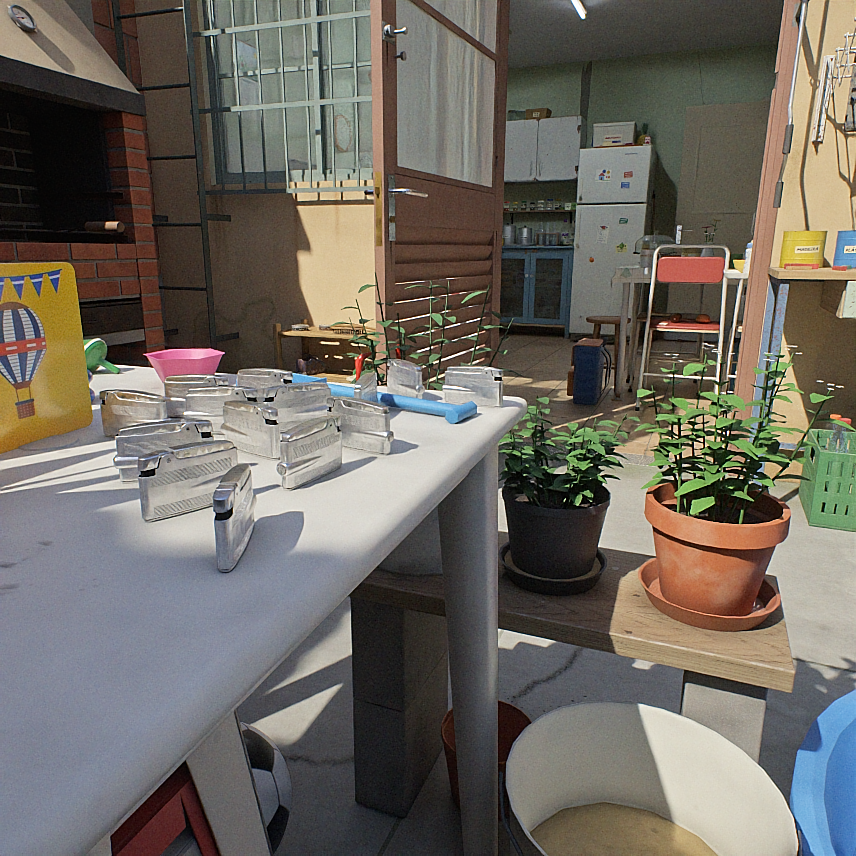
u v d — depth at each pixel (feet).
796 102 7.727
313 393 2.106
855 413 8.196
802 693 4.557
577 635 2.820
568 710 2.845
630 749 2.902
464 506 2.523
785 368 2.811
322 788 3.738
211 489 1.486
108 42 10.234
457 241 8.120
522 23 17.651
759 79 19.645
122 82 8.361
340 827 3.493
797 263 7.336
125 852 1.497
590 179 19.743
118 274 8.502
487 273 9.181
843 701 3.353
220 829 1.750
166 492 1.415
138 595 1.116
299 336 10.859
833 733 3.137
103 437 2.031
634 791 2.933
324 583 1.180
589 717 2.877
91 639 0.993
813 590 5.923
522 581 3.082
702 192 20.362
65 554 1.264
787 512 2.766
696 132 20.068
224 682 0.923
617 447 10.086
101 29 10.105
